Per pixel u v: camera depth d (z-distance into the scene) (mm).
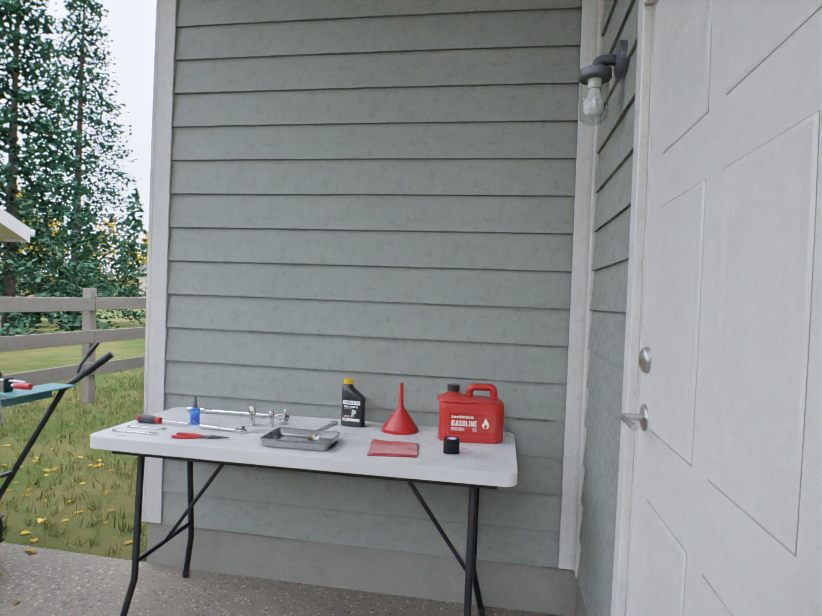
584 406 2138
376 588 2363
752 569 743
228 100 2431
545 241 2224
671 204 1177
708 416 929
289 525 2413
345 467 1784
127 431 1999
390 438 2070
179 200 2477
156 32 2467
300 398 2392
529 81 2215
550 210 2217
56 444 4247
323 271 2374
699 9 1040
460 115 2263
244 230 2431
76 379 2326
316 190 2365
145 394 2503
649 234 1360
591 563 1873
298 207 2386
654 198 1326
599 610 1724
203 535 2489
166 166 2469
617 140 1753
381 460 1784
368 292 2338
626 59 1626
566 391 2218
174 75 2466
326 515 2390
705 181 986
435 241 2294
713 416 899
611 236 1793
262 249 2412
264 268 2417
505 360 2254
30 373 5187
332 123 2350
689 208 1064
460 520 2289
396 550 2334
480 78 2248
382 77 2314
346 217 2349
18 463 2314
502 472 1706
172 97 2460
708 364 939
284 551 2427
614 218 1776
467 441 2044
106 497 3243
